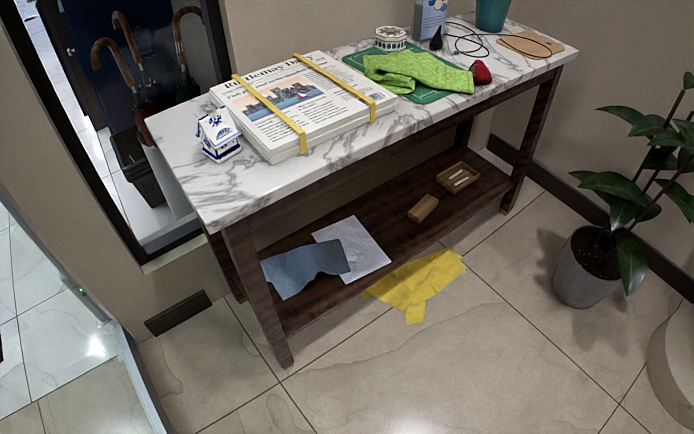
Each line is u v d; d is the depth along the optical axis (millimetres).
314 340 1287
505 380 1169
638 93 1192
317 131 716
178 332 1296
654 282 1387
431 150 1682
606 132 1378
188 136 771
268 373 1205
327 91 804
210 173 691
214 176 685
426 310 1359
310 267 1207
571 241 1291
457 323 1320
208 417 1097
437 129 911
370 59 973
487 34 1125
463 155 1636
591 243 1275
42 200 768
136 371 1091
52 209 797
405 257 1285
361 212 1421
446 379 1184
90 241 917
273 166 700
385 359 1238
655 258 1389
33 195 747
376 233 1355
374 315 1350
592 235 1304
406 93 862
